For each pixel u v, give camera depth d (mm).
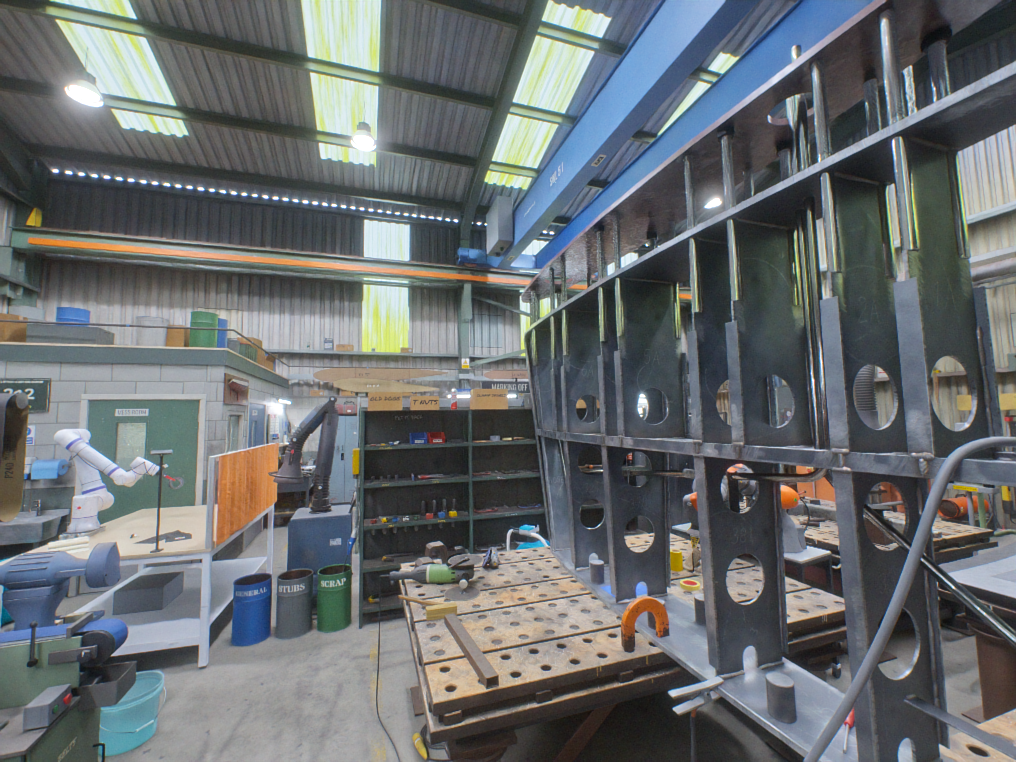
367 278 9849
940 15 1121
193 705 2709
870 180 1295
